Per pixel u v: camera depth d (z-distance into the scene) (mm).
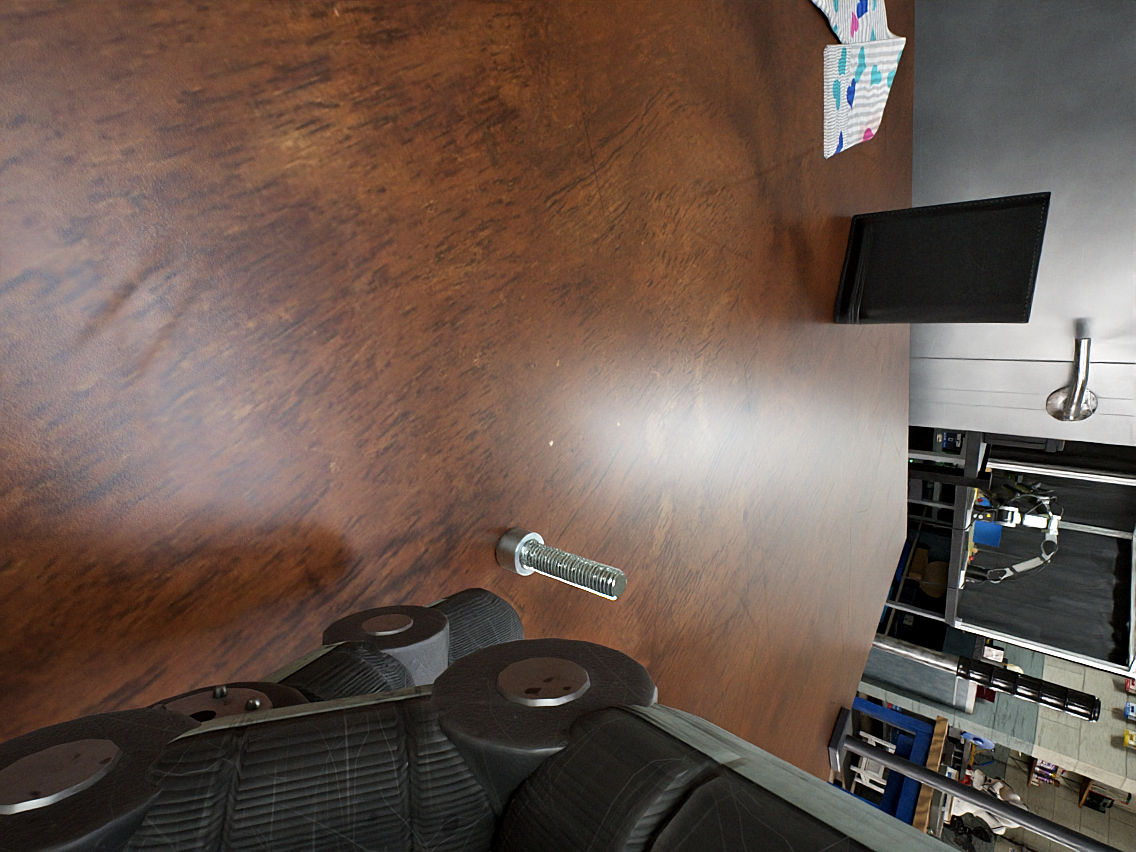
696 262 292
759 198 339
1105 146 750
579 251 221
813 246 422
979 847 5705
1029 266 401
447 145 169
